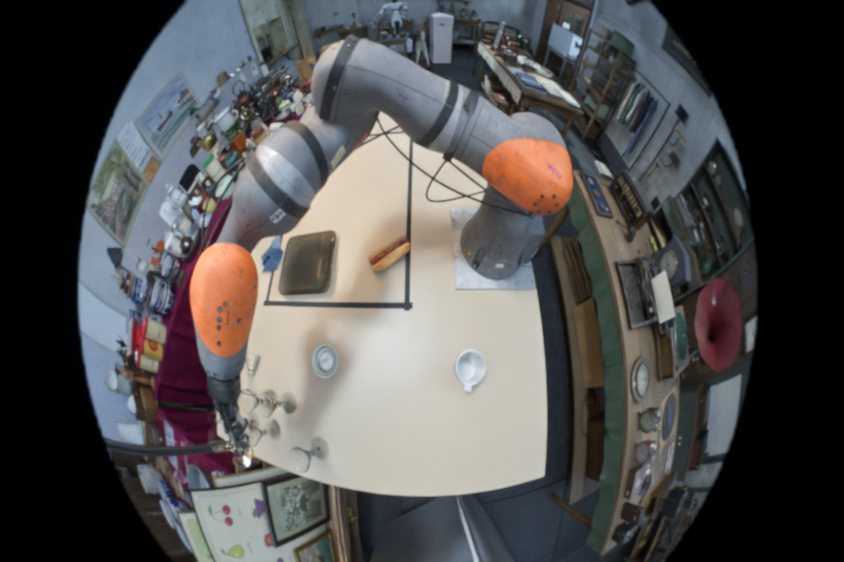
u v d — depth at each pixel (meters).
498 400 0.574
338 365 0.620
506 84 1.529
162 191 0.853
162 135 0.616
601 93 1.535
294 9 1.972
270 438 0.532
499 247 0.579
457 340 0.637
